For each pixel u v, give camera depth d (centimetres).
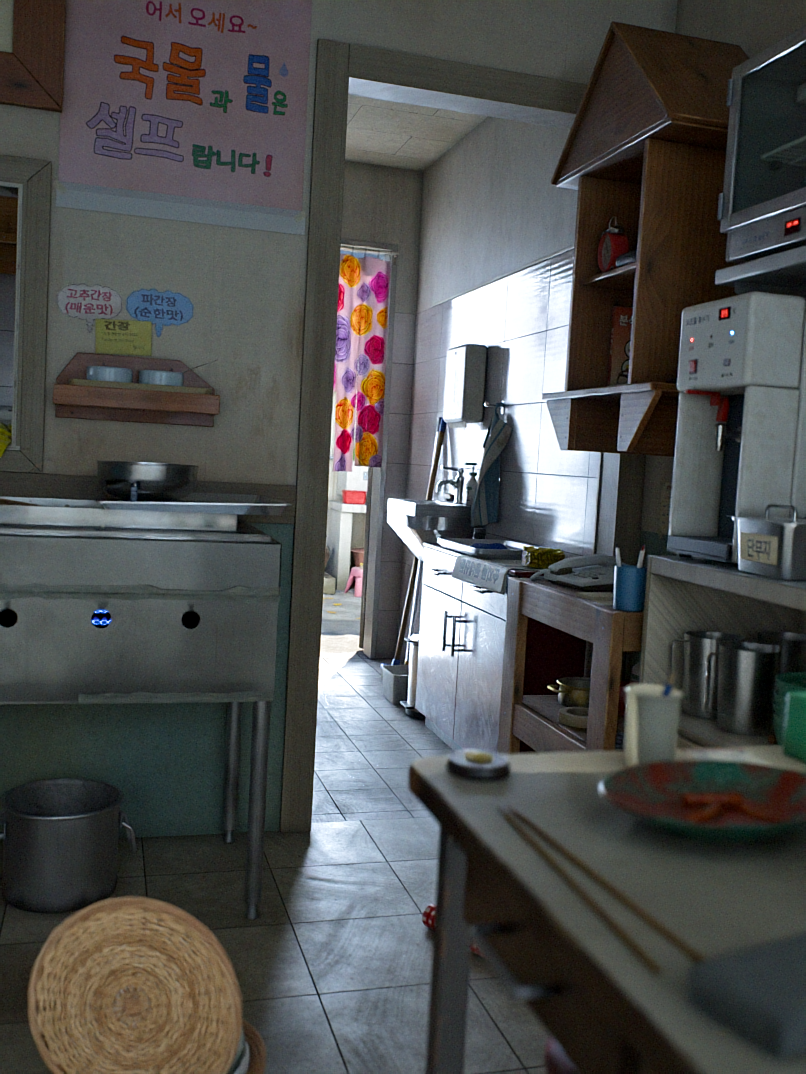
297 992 195.3
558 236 350.7
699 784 97.5
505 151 401.2
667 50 241.6
